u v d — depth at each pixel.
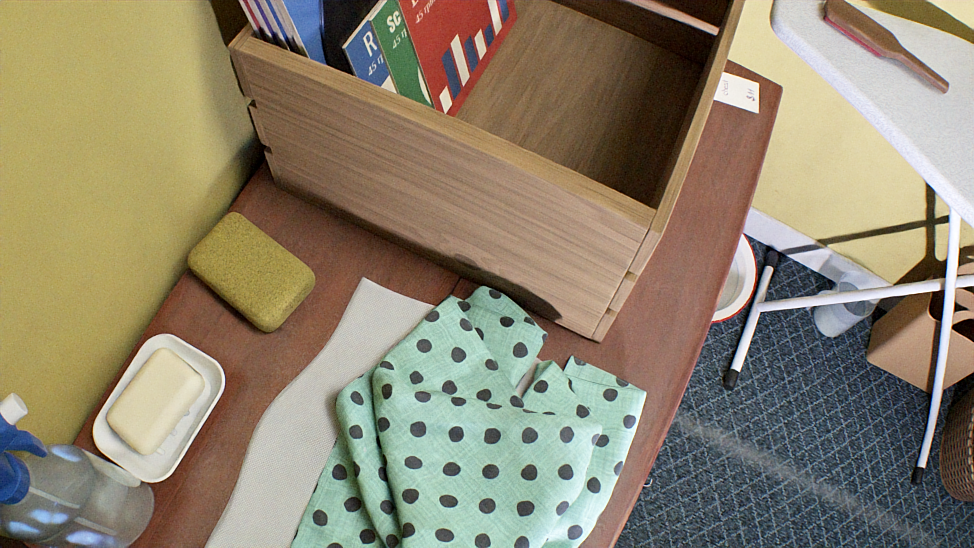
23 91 0.437
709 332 1.568
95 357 0.653
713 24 0.703
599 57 0.773
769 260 1.602
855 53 0.828
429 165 0.548
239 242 0.680
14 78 0.424
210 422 0.643
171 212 0.671
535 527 0.544
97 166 0.544
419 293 0.682
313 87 0.539
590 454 0.574
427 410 0.597
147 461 0.624
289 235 0.716
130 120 0.556
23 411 0.390
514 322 0.646
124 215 0.605
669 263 0.677
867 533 1.328
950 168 0.746
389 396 0.606
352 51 0.581
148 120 0.577
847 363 1.503
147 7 0.510
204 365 0.653
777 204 1.525
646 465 0.600
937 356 1.309
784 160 1.403
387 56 0.619
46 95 0.458
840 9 0.831
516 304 0.656
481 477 0.575
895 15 0.953
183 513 0.609
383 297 0.682
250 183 0.744
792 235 1.558
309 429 0.635
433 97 0.699
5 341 0.523
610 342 0.650
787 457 1.429
